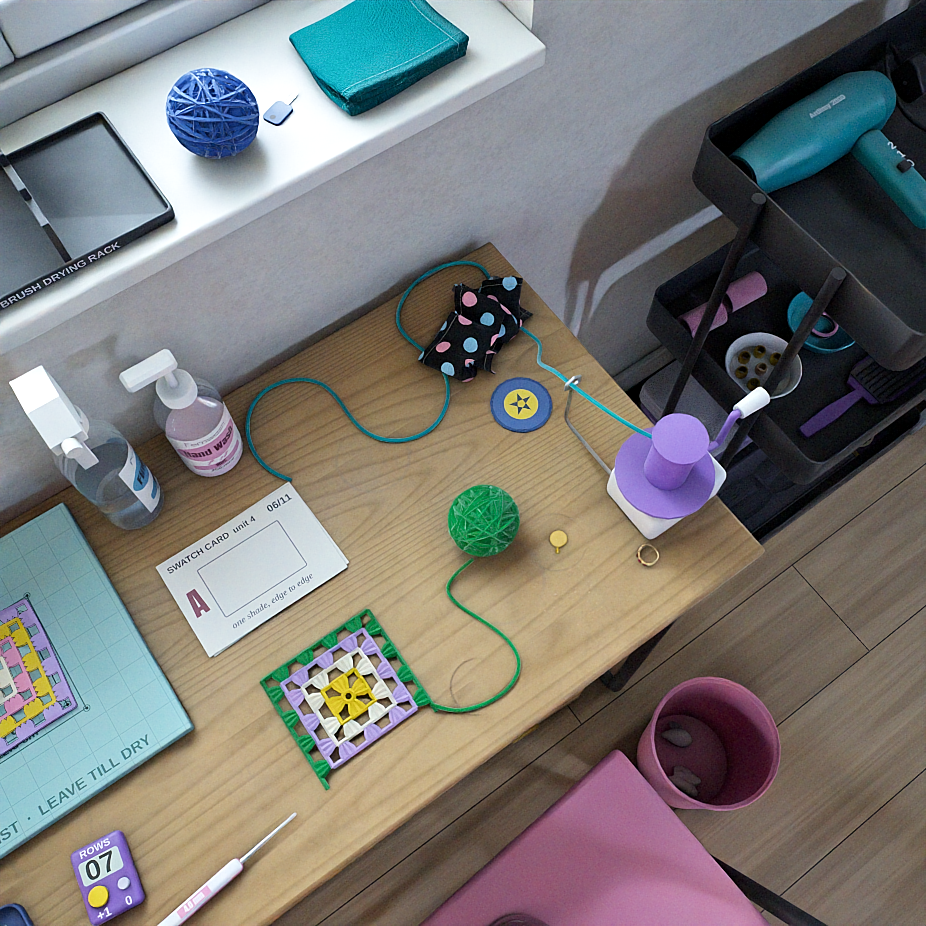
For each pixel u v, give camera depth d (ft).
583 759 4.914
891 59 3.827
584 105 3.157
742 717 4.554
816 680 5.084
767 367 4.320
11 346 2.313
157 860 2.507
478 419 3.061
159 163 2.489
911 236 3.453
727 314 4.508
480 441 3.027
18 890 2.477
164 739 2.600
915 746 4.939
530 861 3.290
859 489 5.554
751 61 3.612
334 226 2.848
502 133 2.999
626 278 4.510
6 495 2.898
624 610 2.793
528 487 2.959
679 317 4.384
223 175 2.472
